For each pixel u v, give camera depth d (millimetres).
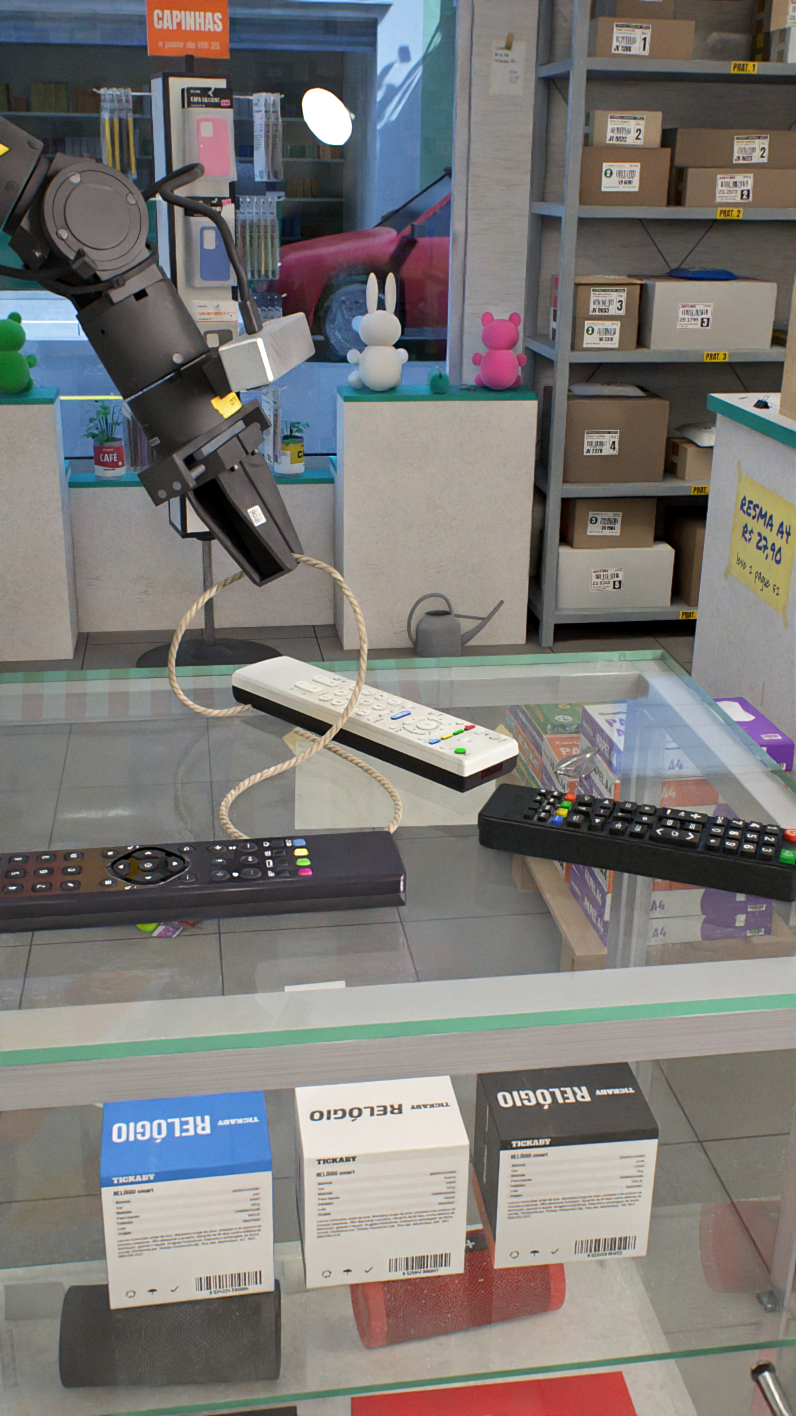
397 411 3853
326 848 675
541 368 4256
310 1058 577
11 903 623
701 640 3020
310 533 4193
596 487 3986
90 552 4115
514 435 3926
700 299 3876
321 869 655
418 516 3971
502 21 3885
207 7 3343
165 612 4216
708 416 4390
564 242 3720
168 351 772
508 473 3964
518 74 3941
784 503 2570
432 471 3929
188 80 3311
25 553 3843
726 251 4210
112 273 755
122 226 754
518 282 4152
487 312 3867
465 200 4073
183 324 779
